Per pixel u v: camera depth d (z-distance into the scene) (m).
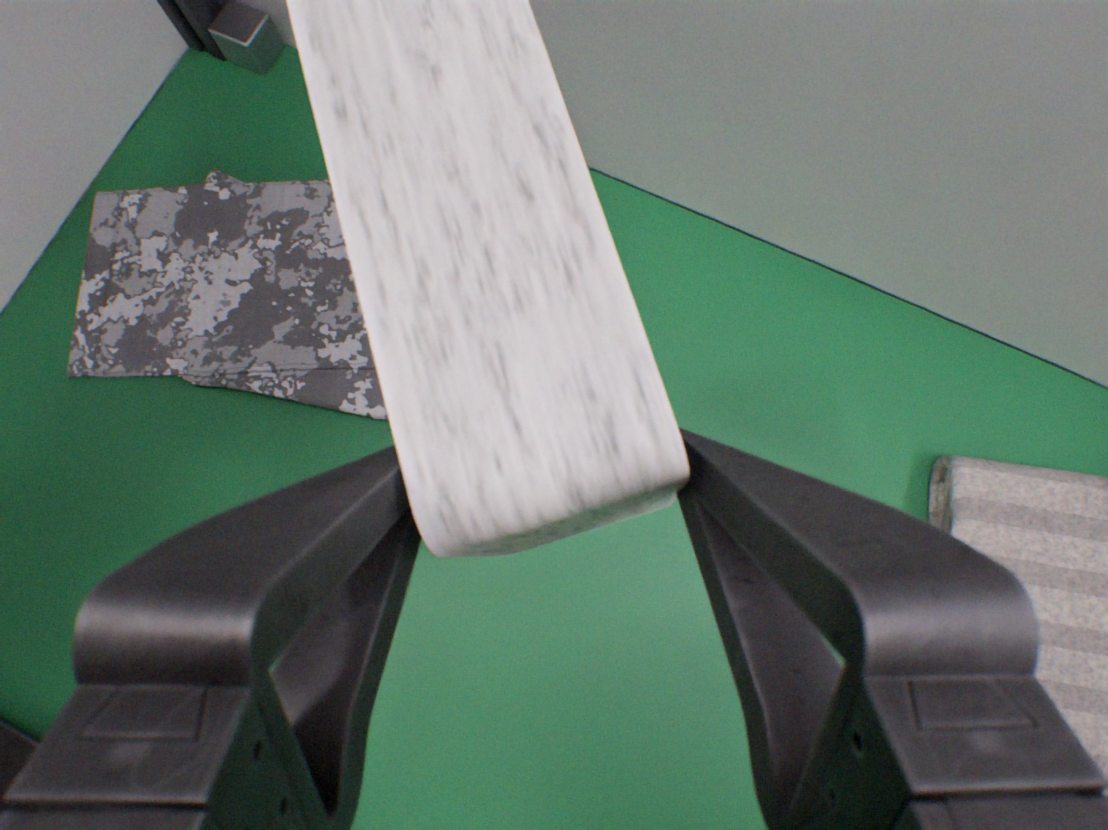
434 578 0.480
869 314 0.523
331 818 0.096
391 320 0.124
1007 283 0.455
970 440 0.499
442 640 0.470
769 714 0.100
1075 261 0.409
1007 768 0.063
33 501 0.495
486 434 0.117
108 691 0.070
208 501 0.494
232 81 0.577
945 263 0.465
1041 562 0.440
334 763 0.099
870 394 0.508
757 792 0.105
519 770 0.451
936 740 0.065
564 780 0.449
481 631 0.472
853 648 0.073
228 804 0.066
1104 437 0.499
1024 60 0.311
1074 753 0.064
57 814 0.061
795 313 0.523
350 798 0.102
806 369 0.513
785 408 0.506
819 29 0.345
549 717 0.458
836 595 0.076
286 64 0.580
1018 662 0.071
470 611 0.475
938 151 0.381
